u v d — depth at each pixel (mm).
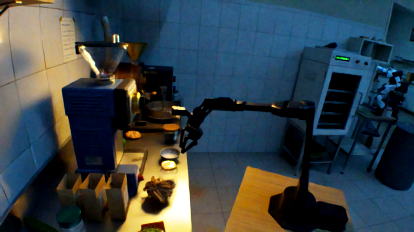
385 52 2400
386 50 2383
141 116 1477
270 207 818
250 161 2645
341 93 2312
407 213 1917
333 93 2442
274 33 2262
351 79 2162
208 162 2536
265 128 2735
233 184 2204
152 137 1328
